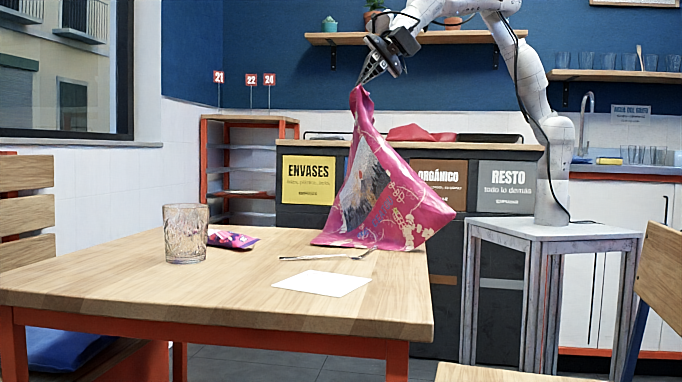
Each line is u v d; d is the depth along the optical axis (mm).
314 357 2381
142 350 1395
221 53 2933
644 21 2551
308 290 777
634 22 2560
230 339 734
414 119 2790
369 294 772
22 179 1434
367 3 2788
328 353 713
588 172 2149
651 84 2569
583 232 1455
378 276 884
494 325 2318
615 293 2174
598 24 2593
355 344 706
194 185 2649
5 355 795
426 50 2752
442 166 2309
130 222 2088
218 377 2153
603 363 2246
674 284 880
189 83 2555
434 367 2306
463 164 2293
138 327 756
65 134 1875
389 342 696
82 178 1783
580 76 2477
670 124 2567
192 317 706
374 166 1172
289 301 727
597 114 2625
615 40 2585
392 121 2811
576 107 2644
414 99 2782
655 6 2520
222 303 712
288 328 685
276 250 1086
